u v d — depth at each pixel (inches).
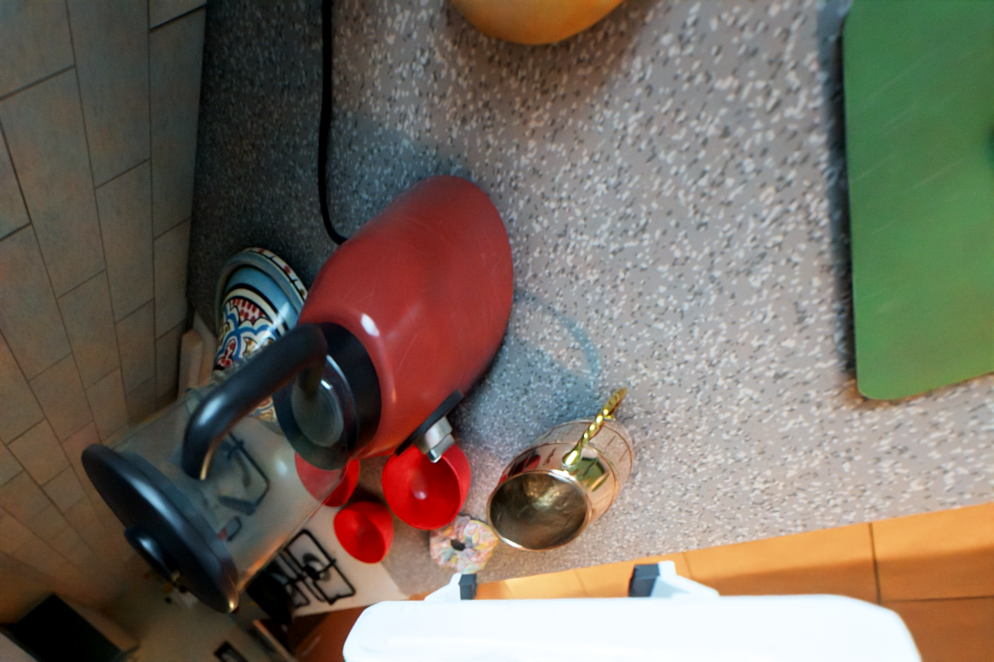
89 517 34.74
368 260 9.35
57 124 10.58
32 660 17.61
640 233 8.74
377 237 9.34
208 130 13.38
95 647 47.28
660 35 6.95
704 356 9.47
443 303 9.54
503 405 13.53
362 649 7.60
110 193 13.15
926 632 33.34
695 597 6.01
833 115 6.47
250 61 11.19
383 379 10.27
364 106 10.26
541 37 6.99
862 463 9.04
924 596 31.78
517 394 12.97
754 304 8.41
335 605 39.60
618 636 5.71
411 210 9.51
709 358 9.44
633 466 12.24
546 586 58.40
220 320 16.68
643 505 12.88
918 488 8.76
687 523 12.40
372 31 9.20
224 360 16.24
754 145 7.11
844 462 9.22
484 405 13.98
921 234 6.52
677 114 7.39
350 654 7.66
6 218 11.44
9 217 11.48
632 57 7.27
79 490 29.03
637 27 7.03
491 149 9.31
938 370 7.33
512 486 14.03
